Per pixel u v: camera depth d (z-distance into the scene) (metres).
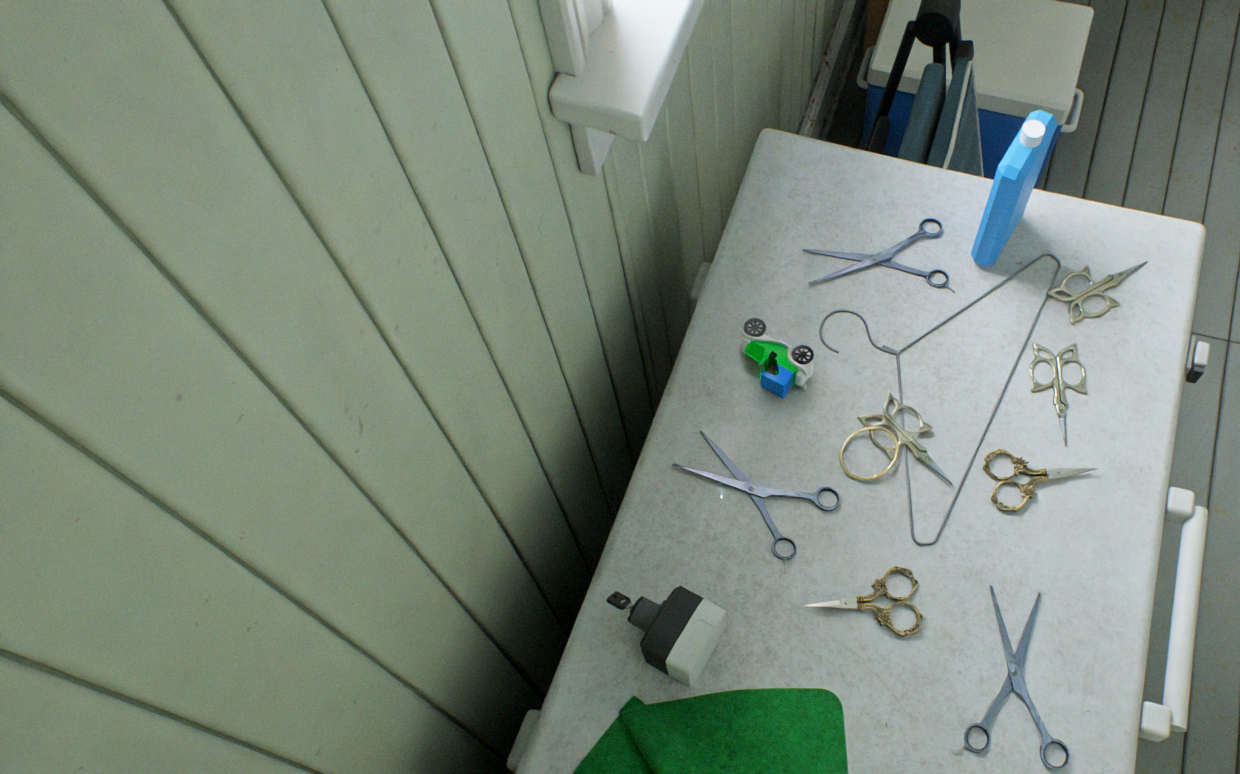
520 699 1.250
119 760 0.577
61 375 0.469
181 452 0.552
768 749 0.941
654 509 1.040
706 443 1.074
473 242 0.809
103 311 0.482
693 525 1.034
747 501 1.047
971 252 1.174
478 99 0.764
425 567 0.878
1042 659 0.987
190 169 0.510
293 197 0.592
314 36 0.574
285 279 0.597
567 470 1.187
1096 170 2.340
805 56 2.034
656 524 1.034
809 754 0.940
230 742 0.675
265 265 0.578
